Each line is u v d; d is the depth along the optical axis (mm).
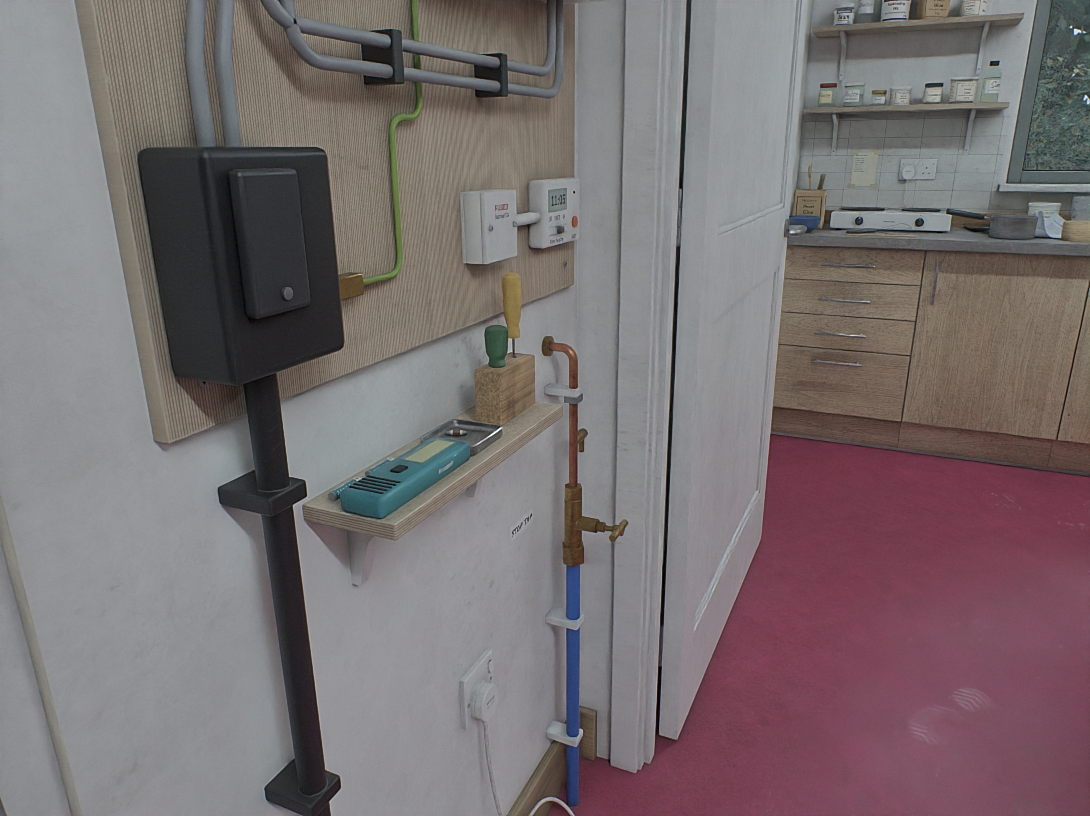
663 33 1189
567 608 1406
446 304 953
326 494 804
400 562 964
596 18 1225
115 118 535
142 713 639
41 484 538
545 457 1338
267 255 565
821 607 2201
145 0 544
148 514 621
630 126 1237
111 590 599
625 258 1304
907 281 3068
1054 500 2849
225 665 717
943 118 3344
